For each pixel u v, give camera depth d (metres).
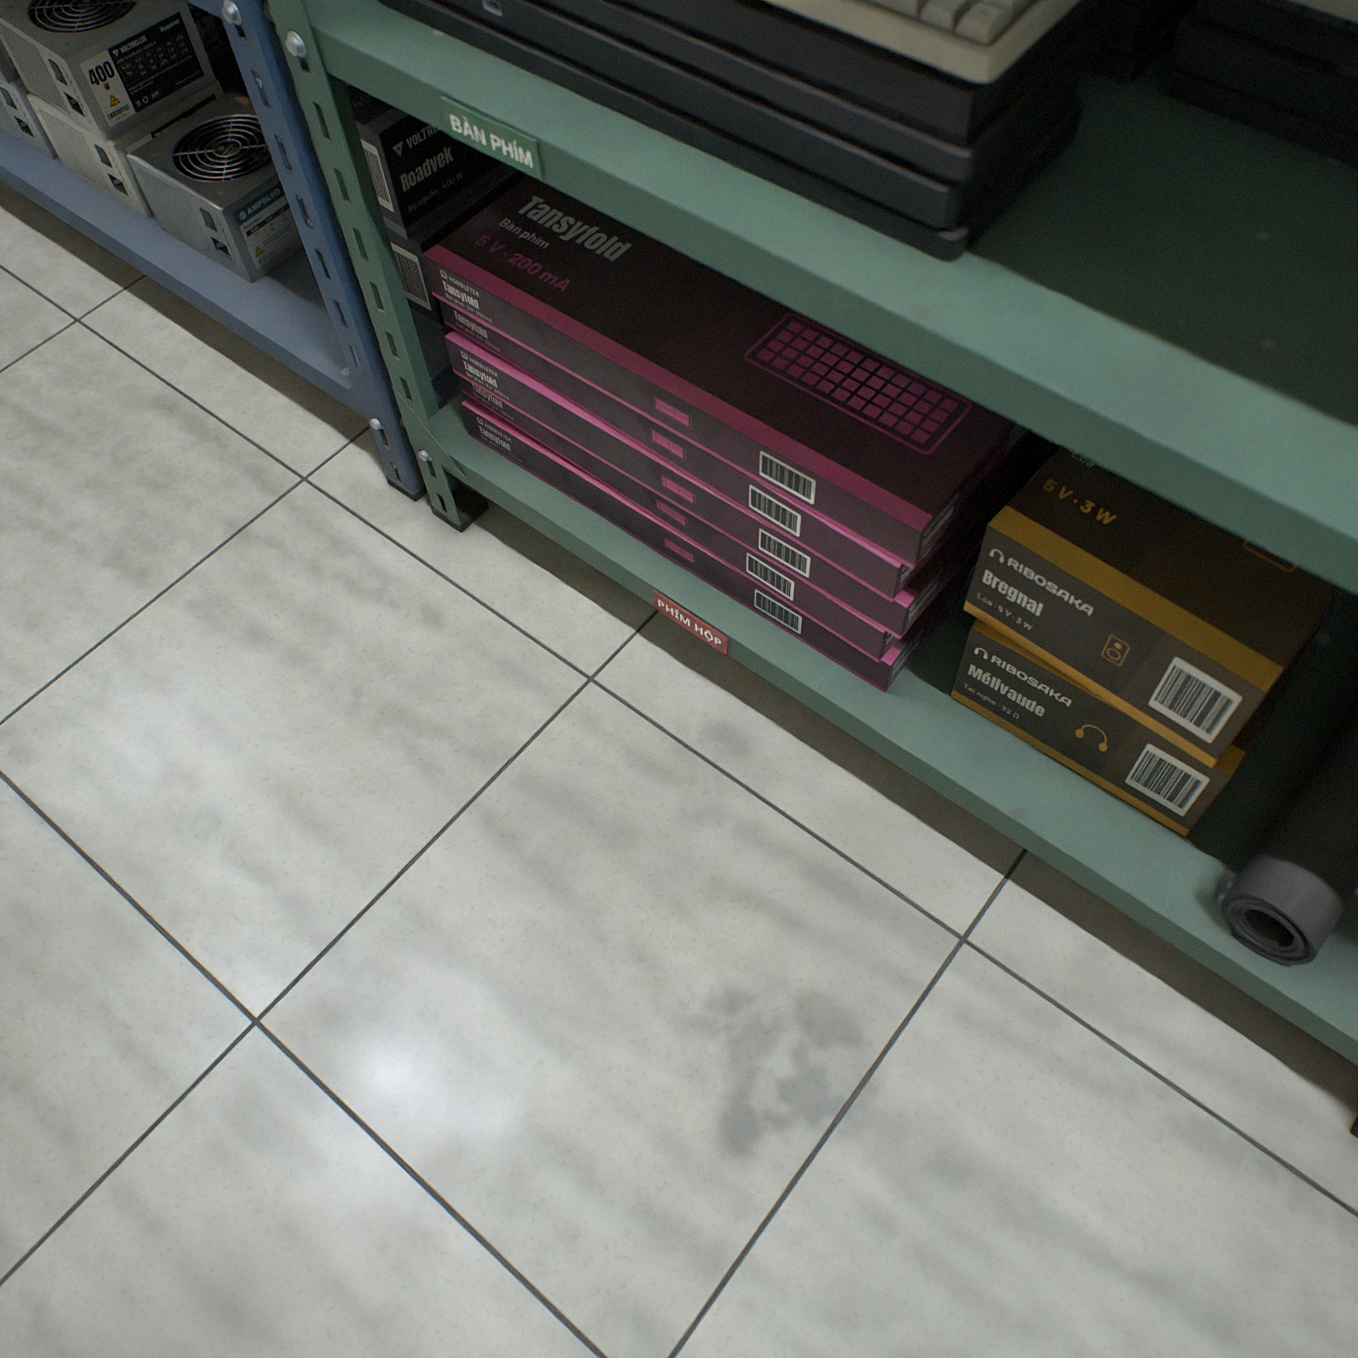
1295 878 0.764
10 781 1.043
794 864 0.975
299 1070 0.899
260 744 1.053
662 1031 0.906
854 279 0.609
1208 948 0.813
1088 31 0.600
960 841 0.981
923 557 0.823
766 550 0.886
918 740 0.901
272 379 1.300
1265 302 0.590
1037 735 0.882
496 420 1.040
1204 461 0.536
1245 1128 0.855
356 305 0.996
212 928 0.962
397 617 1.122
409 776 1.031
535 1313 0.806
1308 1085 0.869
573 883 0.973
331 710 1.070
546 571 1.146
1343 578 0.529
